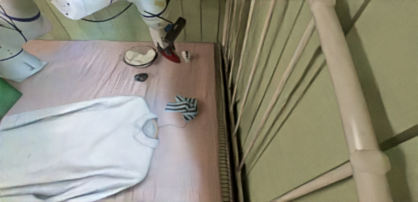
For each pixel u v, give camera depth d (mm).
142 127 742
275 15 430
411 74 143
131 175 620
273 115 439
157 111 858
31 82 969
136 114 804
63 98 898
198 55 1177
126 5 1165
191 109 827
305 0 299
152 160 697
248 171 695
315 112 269
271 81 454
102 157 673
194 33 1333
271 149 450
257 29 583
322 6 194
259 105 557
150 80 1003
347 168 159
